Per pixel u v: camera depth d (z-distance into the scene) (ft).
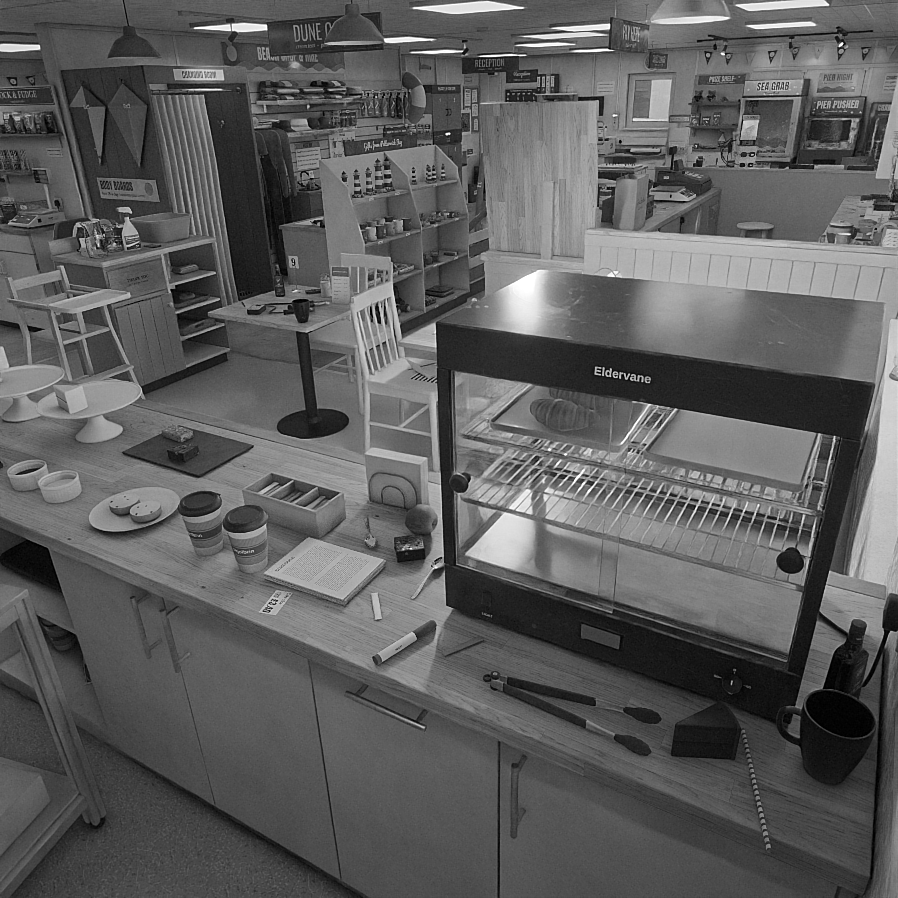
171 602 5.085
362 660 4.082
